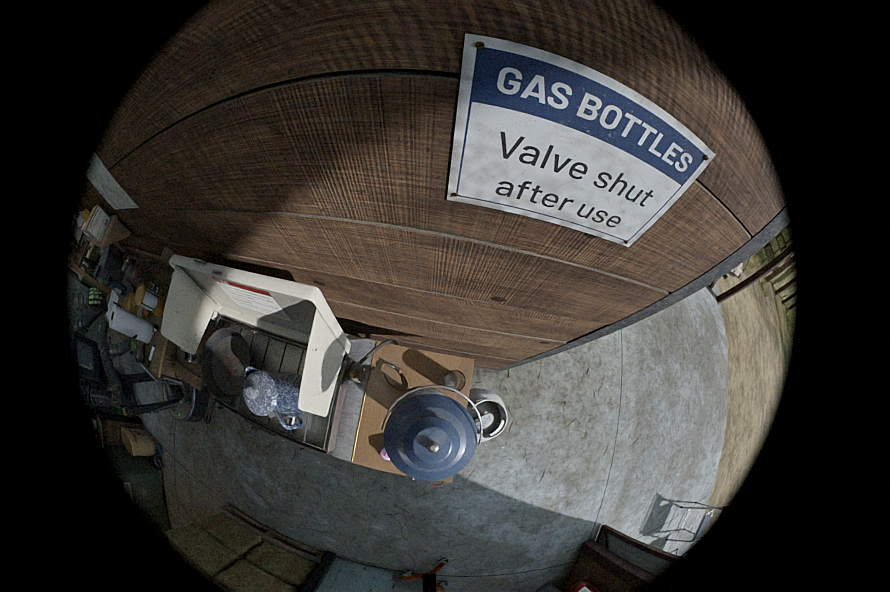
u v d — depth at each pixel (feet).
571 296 1.470
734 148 0.244
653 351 5.494
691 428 4.376
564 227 0.927
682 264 0.853
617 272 1.104
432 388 2.611
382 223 1.178
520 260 1.231
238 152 0.766
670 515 3.055
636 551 1.882
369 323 3.186
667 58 0.196
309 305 1.823
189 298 1.931
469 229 1.088
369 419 2.445
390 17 0.333
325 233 1.322
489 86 0.488
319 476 4.170
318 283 2.142
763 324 6.047
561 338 2.378
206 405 4.175
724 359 5.275
